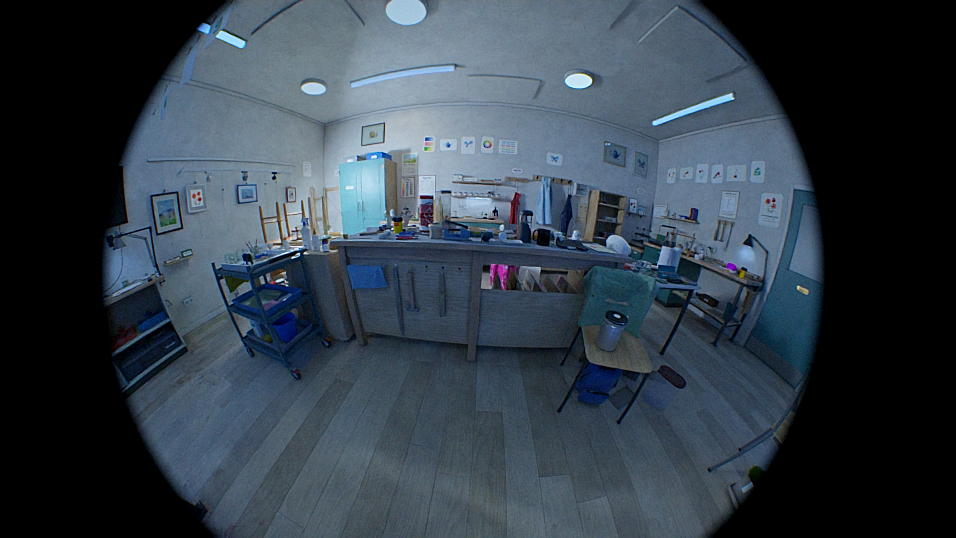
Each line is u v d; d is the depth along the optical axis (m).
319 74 1.407
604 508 0.397
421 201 1.343
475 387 1.171
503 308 1.259
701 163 1.563
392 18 0.837
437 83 2.079
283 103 1.721
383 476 0.599
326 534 0.286
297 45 0.816
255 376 0.915
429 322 1.352
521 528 0.401
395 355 1.411
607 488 0.480
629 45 0.780
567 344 1.323
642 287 0.885
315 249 1.255
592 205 2.917
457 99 2.560
